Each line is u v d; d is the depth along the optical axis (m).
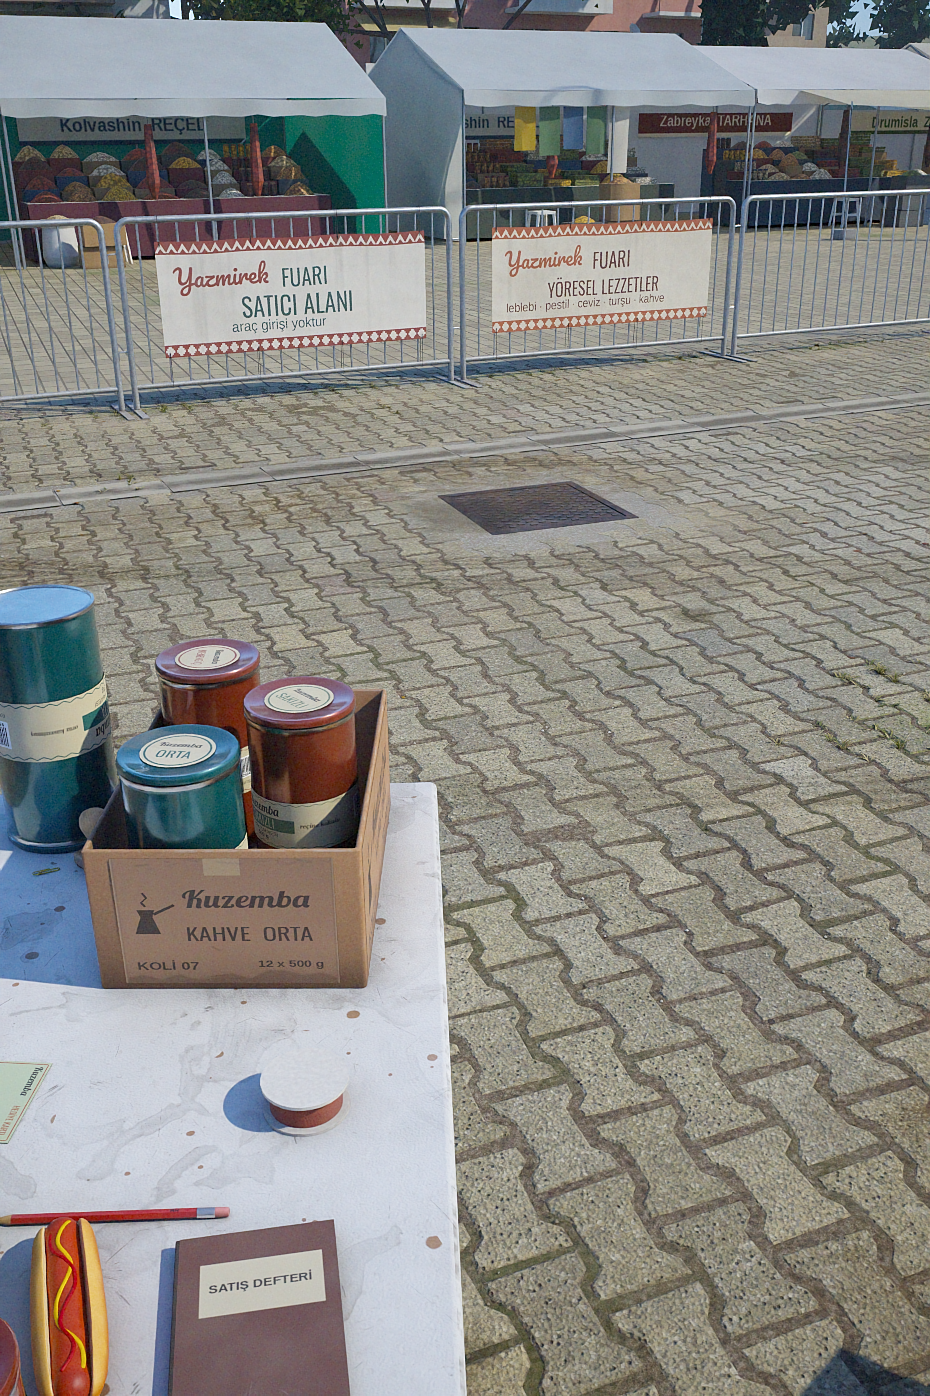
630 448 6.633
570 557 4.928
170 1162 0.986
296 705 1.242
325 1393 0.791
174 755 1.144
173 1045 1.113
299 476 6.155
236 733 1.350
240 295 7.641
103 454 6.626
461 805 3.117
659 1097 2.167
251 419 7.409
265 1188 0.960
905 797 3.129
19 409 7.753
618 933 2.613
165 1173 0.975
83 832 1.348
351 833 1.291
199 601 4.515
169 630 4.250
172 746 1.161
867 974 2.481
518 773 3.270
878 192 9.284
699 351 9.520
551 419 7.313
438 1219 0.931
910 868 2.830
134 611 4.427
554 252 8.381
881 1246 1.875
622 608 4.394
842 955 2.539
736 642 4.091
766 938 2.596
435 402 7.812
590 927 2.633
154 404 7.850
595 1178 2.004
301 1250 0.893
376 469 6.285
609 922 2.650
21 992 1.184
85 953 1.240
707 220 8.765
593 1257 1.863
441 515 5.498
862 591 4.536
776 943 2.579
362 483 6.011
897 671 3.857
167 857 1.127
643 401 7.771
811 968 2.501
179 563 4.913
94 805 1.414
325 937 1.160
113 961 1.174
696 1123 2.109
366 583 4.671
